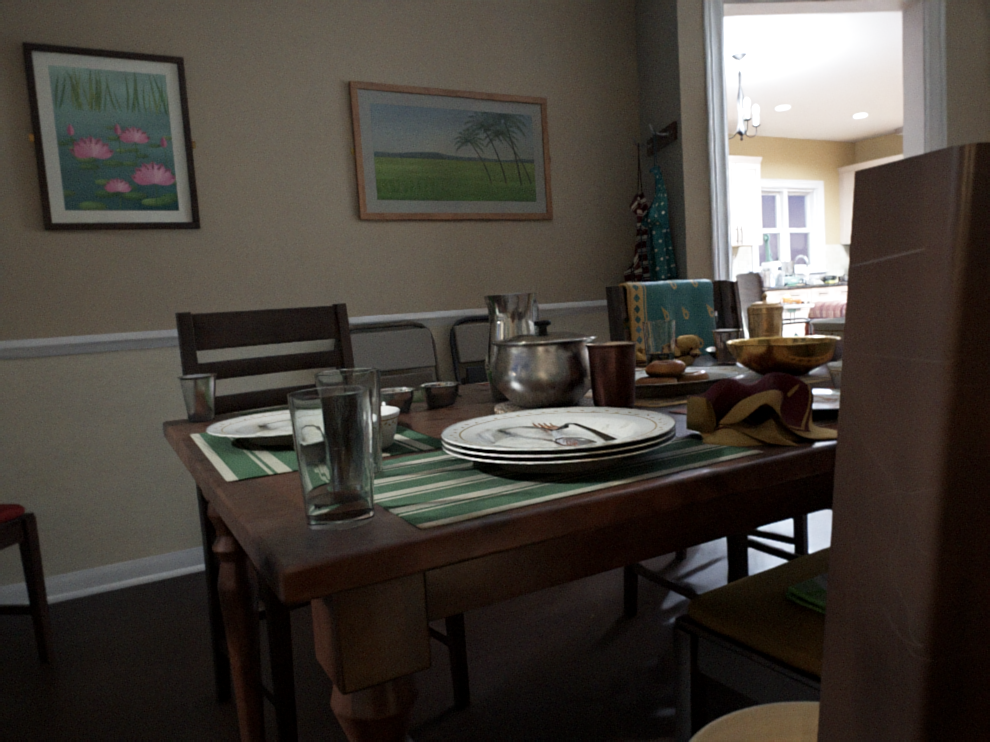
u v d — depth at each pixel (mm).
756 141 8739
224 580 1387
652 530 820
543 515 665
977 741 156
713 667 1107
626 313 2134
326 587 572
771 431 872
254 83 2853
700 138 3210
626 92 3711
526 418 962
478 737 1627
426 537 612
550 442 869
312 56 2954
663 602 2271
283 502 748
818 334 1668
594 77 3613
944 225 136
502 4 3350
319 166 2990
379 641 651
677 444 900
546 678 1861
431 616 694
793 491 929
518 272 3463
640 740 1579
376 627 649
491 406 1341
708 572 2488
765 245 8579
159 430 2755
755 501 897
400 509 689
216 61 2784
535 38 3442
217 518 1368
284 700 1477
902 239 145
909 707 153
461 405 1379
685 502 747
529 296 1408
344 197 3046
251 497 777
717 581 2406
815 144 9234
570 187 3579
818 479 951
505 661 1963
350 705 661
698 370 1483
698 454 838
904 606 152
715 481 766
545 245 3527
